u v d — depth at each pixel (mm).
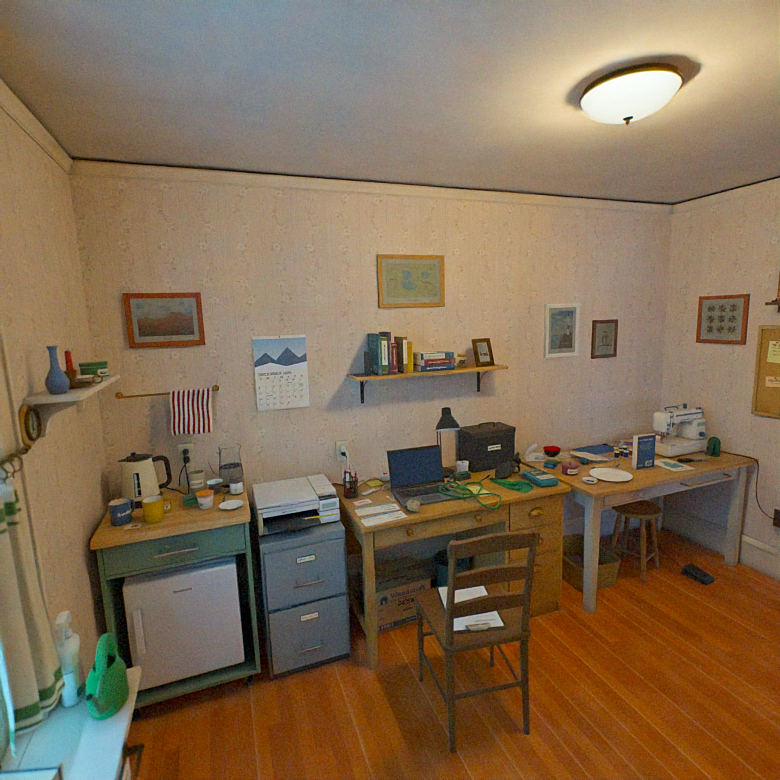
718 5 1144
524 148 2100
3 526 1057
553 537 2542
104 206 2104
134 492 2081
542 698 2044
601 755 1774
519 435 3112
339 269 2527
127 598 1885
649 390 3491
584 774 1704
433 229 2694
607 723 1911
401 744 1847
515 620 1890
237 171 2278
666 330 3454
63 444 1677
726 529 3150
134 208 2147
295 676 2216
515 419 3083
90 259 2112
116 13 1102
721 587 2808
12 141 1464
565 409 3224
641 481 2590
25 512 1274
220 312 2340
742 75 1497
